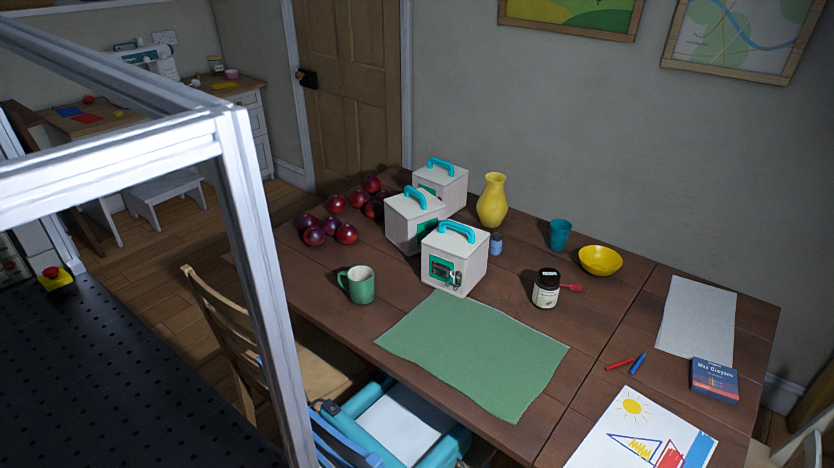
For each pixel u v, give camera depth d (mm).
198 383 1186
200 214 3193
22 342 1291
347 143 2966
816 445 1175
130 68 627
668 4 1601
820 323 1746
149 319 2375
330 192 3317
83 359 1245
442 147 2495
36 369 1217
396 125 2632
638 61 1733
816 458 1147
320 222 1751
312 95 2970
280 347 709
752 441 1375
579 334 1301
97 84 650
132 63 2691
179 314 2406
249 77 3278
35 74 2617
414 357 1220
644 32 1681
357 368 1565
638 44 1709
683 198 1848
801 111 1509
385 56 2463
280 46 2952
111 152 422
